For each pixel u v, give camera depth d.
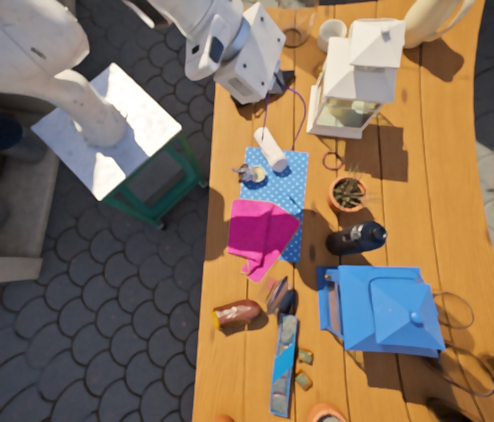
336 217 0.874
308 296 0.824
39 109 1.727
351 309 0.608
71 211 1.678
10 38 0.613
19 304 1.570
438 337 0.529
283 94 0.972
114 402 1.453
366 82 0.713
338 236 0.741
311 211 0.880
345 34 0.962
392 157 0.912
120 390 1.463
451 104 0.946
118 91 1.018
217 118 0.959
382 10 1.030
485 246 0.846
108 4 1.990
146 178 1.373
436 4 0.874
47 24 0.619
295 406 0.775
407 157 0.911
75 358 1.502
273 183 0.901
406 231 0.859
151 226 1.646
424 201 0.878
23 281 1.596
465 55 0.979
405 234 0.857
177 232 1.634
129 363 1.488
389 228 0.862
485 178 1.660
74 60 0.676
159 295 1.559
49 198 1.669
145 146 0.969
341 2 1.949
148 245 1.622
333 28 1.000
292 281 0.835
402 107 0.950
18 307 1.567
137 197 1.458
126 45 1.923
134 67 1.885
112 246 1.626
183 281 1.572
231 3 0.387
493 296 0.817
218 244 0.864
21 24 0.605
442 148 0.914
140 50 1.912
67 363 1.499
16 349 1.524
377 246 0.615
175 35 1.932
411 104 0.951
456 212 0.868
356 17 1.029
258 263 0.833
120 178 0.945
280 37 0.472
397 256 0.844
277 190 0.896
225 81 0.458
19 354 1.524
